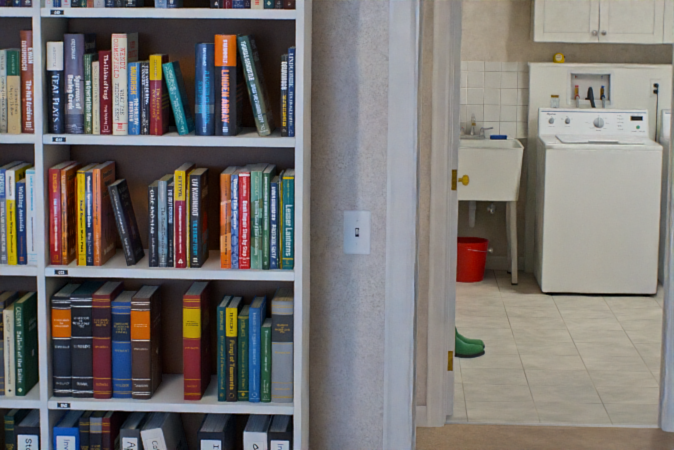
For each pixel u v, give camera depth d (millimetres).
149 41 3894
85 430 3779
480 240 9768
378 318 3996
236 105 3655
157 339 3856
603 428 6386
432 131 6204
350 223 3957
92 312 3733
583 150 9068
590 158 9073
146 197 3954
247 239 3687
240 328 3726
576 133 9575
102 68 3641
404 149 3917
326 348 4015
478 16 9864
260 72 3722
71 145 3943
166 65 3634
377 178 3942
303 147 3632
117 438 3882
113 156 3942
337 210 3959
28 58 3650
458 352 7617
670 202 6266
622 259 9153
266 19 3872
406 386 4011
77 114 3668
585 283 9185
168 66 3634
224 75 3629
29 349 3815
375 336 4004
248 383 3748
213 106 3647
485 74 9911
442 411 6389
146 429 3812
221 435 3759
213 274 3672
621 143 9095
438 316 6319
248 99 3904
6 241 3722
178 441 3930
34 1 3591
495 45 9887
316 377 4027
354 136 3929
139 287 3990
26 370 3787
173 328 4002
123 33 3769
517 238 10066
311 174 3948
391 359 3998
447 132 6208
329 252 3976
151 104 3646
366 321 3999
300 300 3667
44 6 3636
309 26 3778
